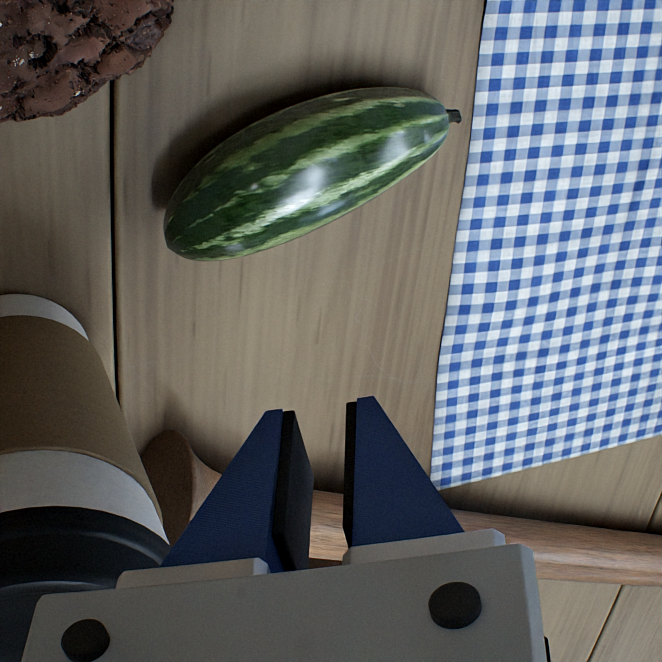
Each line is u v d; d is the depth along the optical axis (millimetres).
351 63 283
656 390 400
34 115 255
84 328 312
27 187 279
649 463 428
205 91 276
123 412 336
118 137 277
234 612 131
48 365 266
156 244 301
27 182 278
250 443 186
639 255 353
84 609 136
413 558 132
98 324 312
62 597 139
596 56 300
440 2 278
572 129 314
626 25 296
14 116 255
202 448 354
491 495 411
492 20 284
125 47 248
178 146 284
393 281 333
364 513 166
